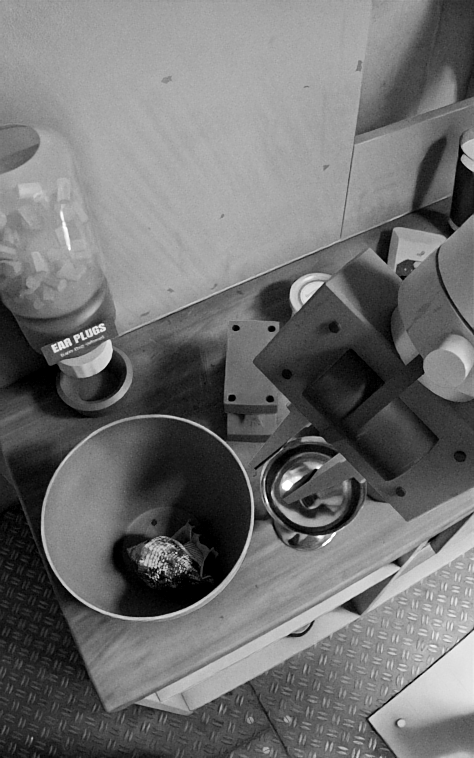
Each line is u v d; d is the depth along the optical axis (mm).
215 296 795
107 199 595
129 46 481
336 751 1218
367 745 1222
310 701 1274
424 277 279
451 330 264
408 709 1247
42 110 487
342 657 1322
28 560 1448
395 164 771
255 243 759
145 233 656
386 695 1275
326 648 1333
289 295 733
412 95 1086
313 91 613
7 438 694
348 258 825
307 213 763
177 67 518
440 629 1346
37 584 1417
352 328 306
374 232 849
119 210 613
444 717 1234
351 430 311
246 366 636
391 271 334
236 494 579
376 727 1230
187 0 472
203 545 587
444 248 274
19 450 686
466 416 298
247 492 544
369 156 735
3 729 1242
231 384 625
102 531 608
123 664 565
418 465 323
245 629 582
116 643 576
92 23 450
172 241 686
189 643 576
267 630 588
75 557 559
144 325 777
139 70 503
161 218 650
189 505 637
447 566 1422
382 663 1312
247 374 631
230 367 635
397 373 292
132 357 749
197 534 606
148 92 524
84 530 588
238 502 578
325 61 589
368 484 625
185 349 753
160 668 563
